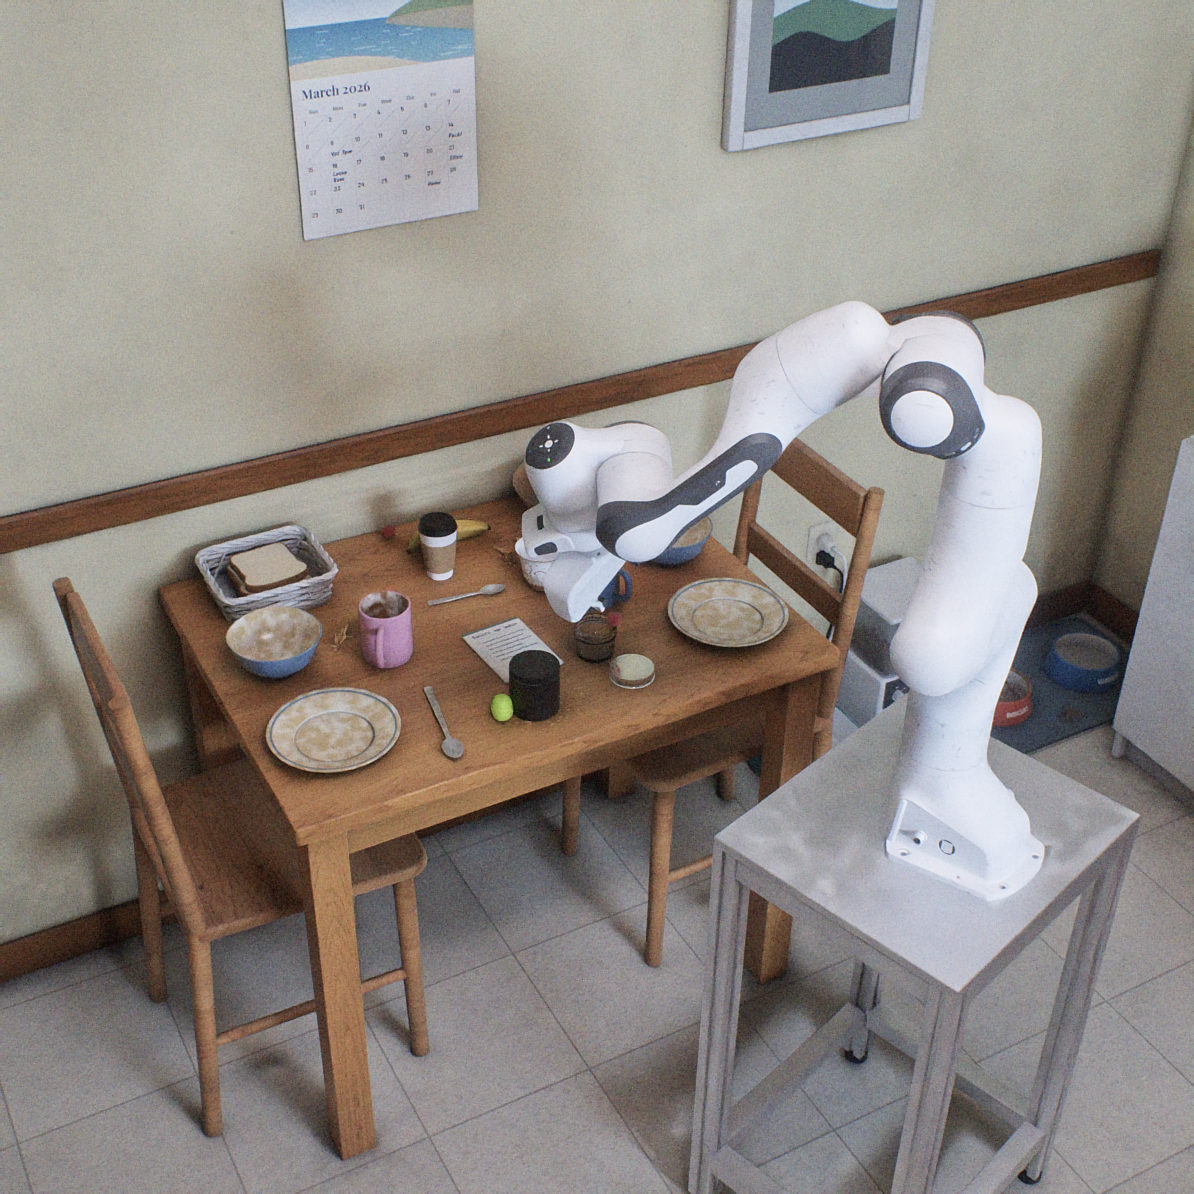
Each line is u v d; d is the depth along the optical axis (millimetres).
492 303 2755
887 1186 2631
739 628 2625
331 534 2833
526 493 2910
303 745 2366
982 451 1826
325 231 2536
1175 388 3569
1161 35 3185
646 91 2692
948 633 1907
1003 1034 2895
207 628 2615
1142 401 3667
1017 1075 2820
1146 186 3378
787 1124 2729
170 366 2530
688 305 2958
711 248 2918
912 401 1757
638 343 2946
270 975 2990
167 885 2535
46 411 2469
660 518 1932
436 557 2701
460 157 2583
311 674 2516
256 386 2619
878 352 1817
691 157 2800
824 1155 2678
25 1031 2874
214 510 2696
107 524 2597
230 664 2535
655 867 2883
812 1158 2673
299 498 2764
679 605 2659
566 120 2648
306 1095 2766
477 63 2523
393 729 2378
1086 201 3315
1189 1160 2679
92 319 2431
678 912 3136
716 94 2761
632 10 2605
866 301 3163
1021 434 1816
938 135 3040
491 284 2735
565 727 2415
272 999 2942
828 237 3036
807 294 3081
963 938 2023
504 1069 2817
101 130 2299
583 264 2804
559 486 1993
